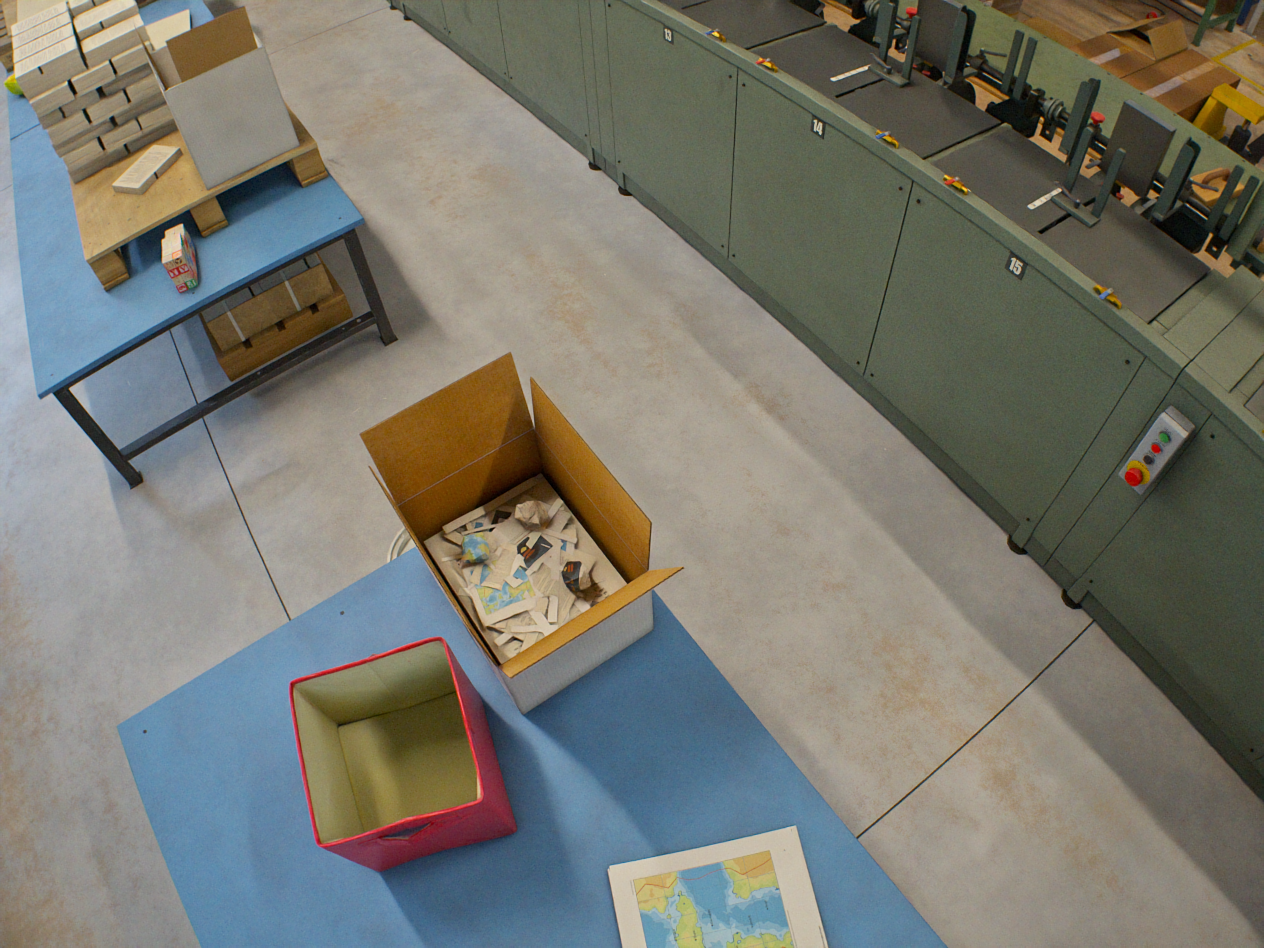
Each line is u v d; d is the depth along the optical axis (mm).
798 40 2176
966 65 2089
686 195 2783
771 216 2433
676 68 2418
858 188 2040
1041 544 2138
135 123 2350
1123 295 1569
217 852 1332
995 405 2020
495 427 1490
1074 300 1631
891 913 1258
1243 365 1458
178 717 1482
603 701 1498
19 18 3363
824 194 2169
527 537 1546
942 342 2076
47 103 2101
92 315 2167
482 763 1212
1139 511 1748
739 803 1382
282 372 2571
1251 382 1442
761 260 2607
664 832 1358
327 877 1315
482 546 1490
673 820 1370
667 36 2359
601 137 3075
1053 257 1635
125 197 2279
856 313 2330
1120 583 1912
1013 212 1721
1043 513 2055
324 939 1251
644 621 1514
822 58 2113
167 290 2202
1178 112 2878
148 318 2139
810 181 2189
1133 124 1669
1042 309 1724
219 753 1442
